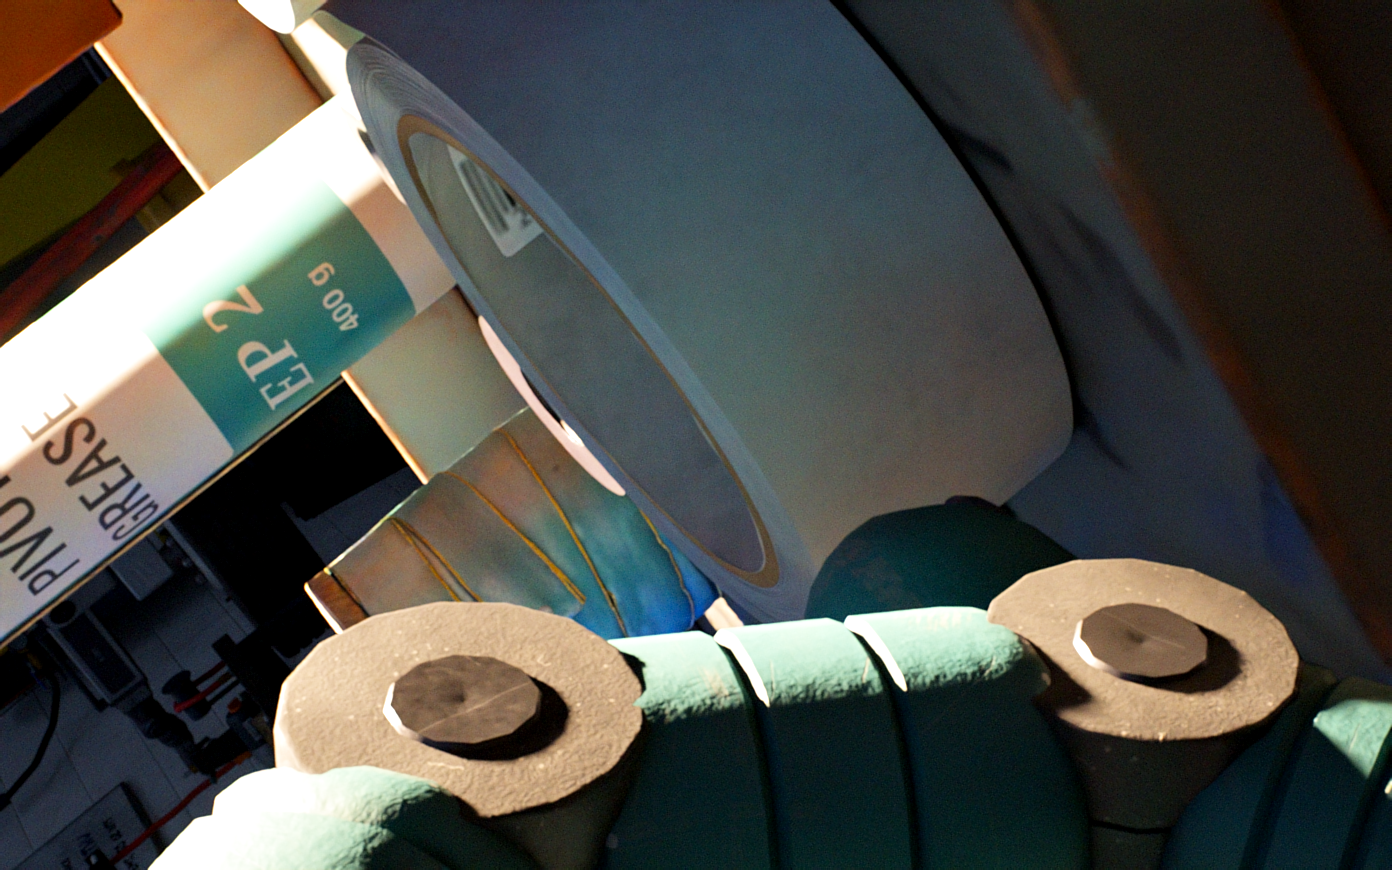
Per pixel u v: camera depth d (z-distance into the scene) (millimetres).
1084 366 347
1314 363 313
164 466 602
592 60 328
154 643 7791
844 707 196
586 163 322
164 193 5934
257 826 181
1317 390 314
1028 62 294
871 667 200
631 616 639
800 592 359
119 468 596
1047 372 346
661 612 644
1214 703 200
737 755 193
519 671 197
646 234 320
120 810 6905
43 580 600
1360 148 329
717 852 191
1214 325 307
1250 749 198
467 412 732
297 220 604
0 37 335
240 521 5990
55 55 374
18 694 7750
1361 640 331
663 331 319
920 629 206
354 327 615
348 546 7562
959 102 320
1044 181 314
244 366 602
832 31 327
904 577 280
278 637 5738
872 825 193
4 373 597
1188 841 198
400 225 610
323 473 6303
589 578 631
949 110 324
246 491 5997
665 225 320
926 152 327
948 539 283
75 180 6322
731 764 192
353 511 7764
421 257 616
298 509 6298
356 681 195
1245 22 299
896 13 317
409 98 351
